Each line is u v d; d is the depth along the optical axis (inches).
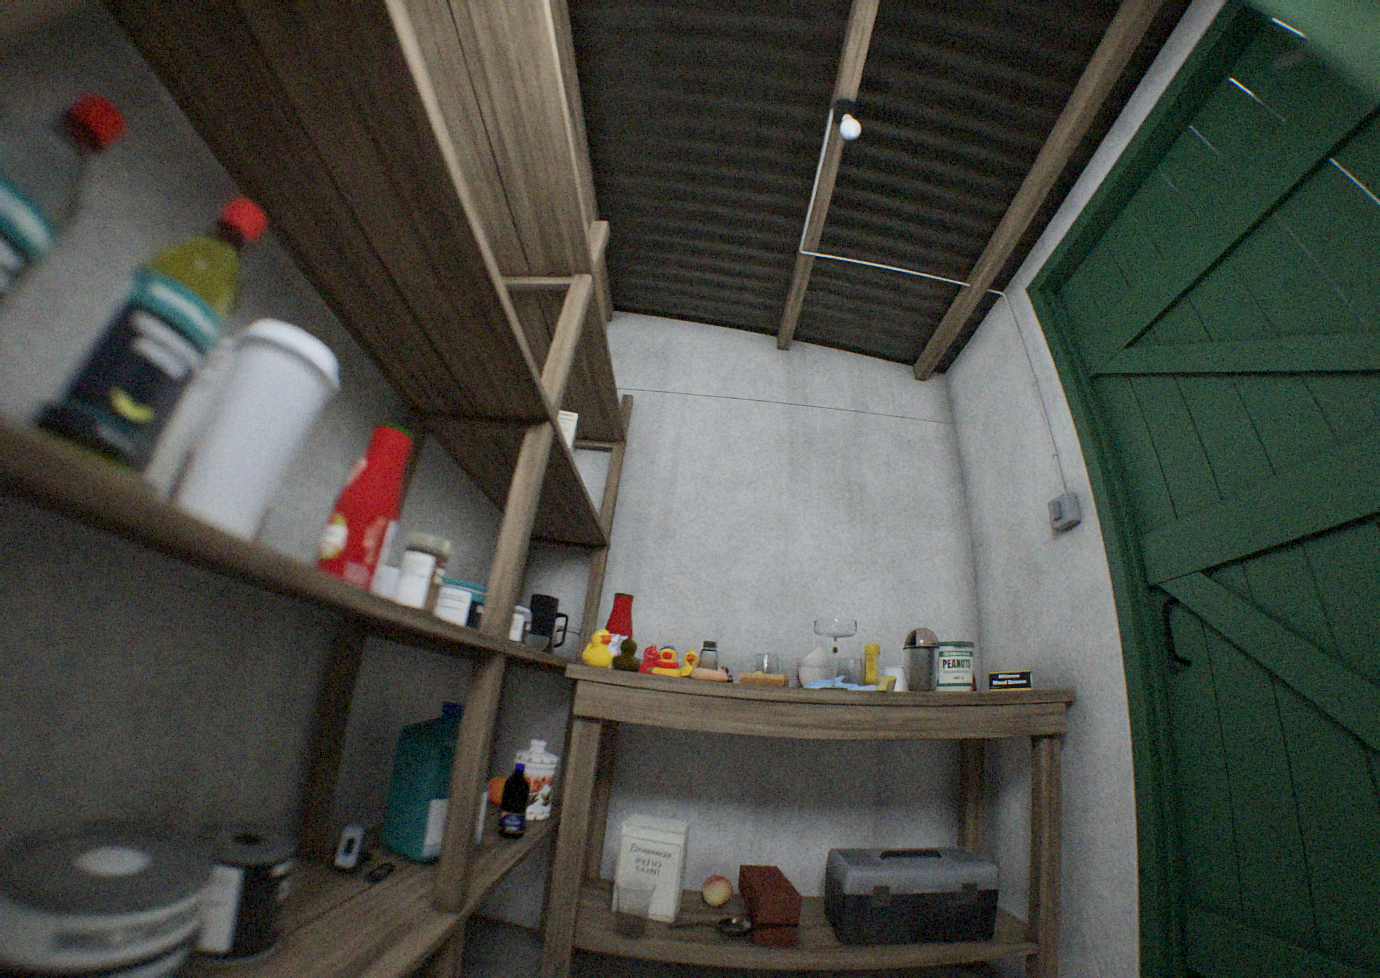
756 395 71.41
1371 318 15.19
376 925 16.87
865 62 36.41
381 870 22.57
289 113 13.00
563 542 60.74
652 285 73.36
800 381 72.37
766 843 46.28
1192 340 28.48
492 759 50.95
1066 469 42.01
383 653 32.43
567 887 32.26
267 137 13.79
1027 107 34.53
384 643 32.59
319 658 25.37
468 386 30.02
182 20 9.39
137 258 12.50
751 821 47.48
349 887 19.49
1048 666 40.71
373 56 11.50
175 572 15.69
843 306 67.42
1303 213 18.35
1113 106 30.89
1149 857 23.40
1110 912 24.71
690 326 77.53
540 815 40.32
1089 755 32.28
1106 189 34.40
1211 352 26.17
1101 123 32.82
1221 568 25.03
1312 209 17.75
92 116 7.30
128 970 6.25
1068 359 42.91
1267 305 21.66
